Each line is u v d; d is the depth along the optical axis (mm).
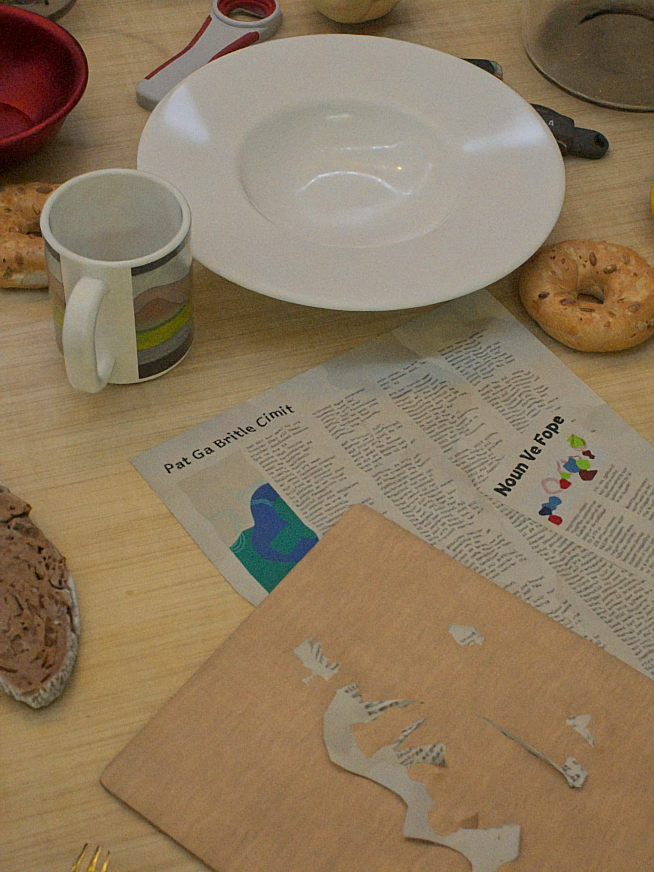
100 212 835
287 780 676
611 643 738
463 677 716
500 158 923
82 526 771
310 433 821
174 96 939
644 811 674
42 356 850
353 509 781
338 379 849
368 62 980
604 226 951
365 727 693
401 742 689
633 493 803
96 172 815
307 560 758
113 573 752
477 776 681
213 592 747
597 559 773
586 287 897
